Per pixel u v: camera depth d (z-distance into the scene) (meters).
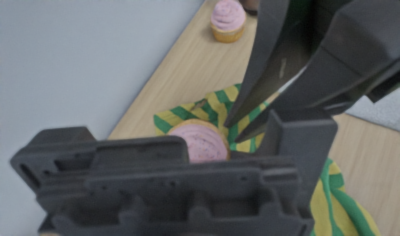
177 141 0.069
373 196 0.256
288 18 0.094
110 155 0.068
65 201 0.064
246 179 0.060
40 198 0.064
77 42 0.245
